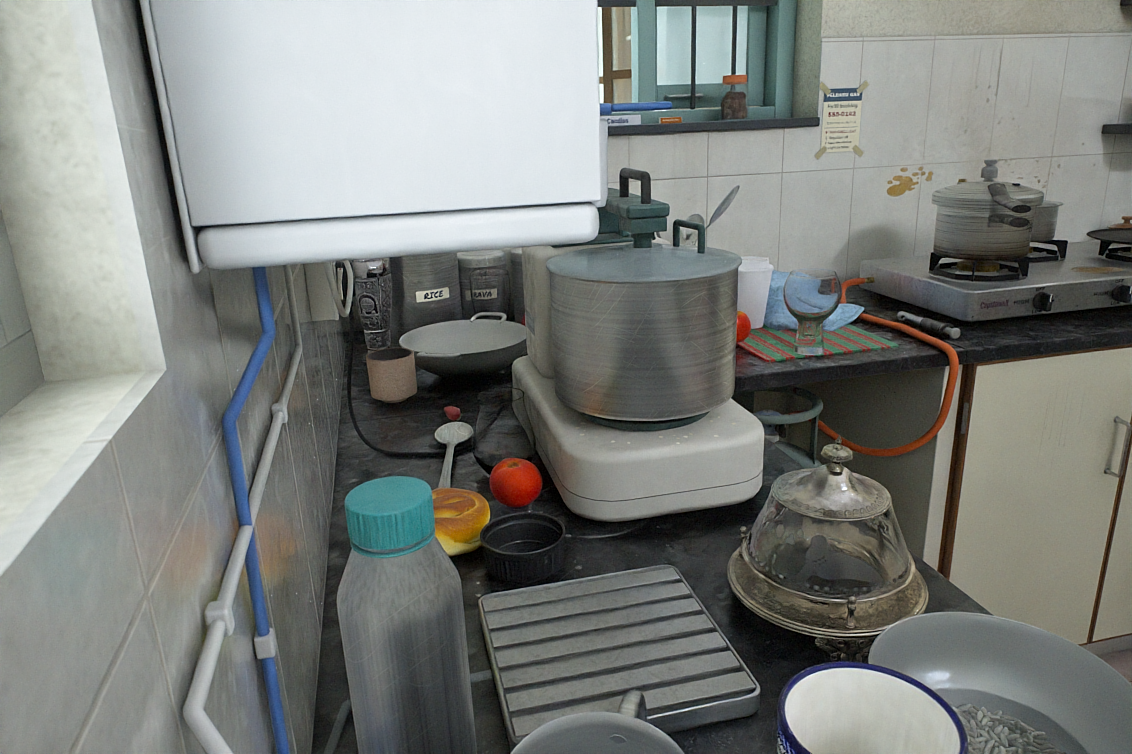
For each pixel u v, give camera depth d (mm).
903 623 613
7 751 175
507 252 1879
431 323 1658
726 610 760
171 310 350
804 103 2015
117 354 326
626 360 875
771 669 678
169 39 345
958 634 623
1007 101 2073
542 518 874
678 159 1910
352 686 461
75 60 293
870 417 1832
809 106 1994
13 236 305
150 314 325
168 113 354
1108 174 2214
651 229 915
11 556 188
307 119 367
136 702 256
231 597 363
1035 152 2138
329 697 665
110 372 328
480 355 1377
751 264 1663
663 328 860
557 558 822
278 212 376
